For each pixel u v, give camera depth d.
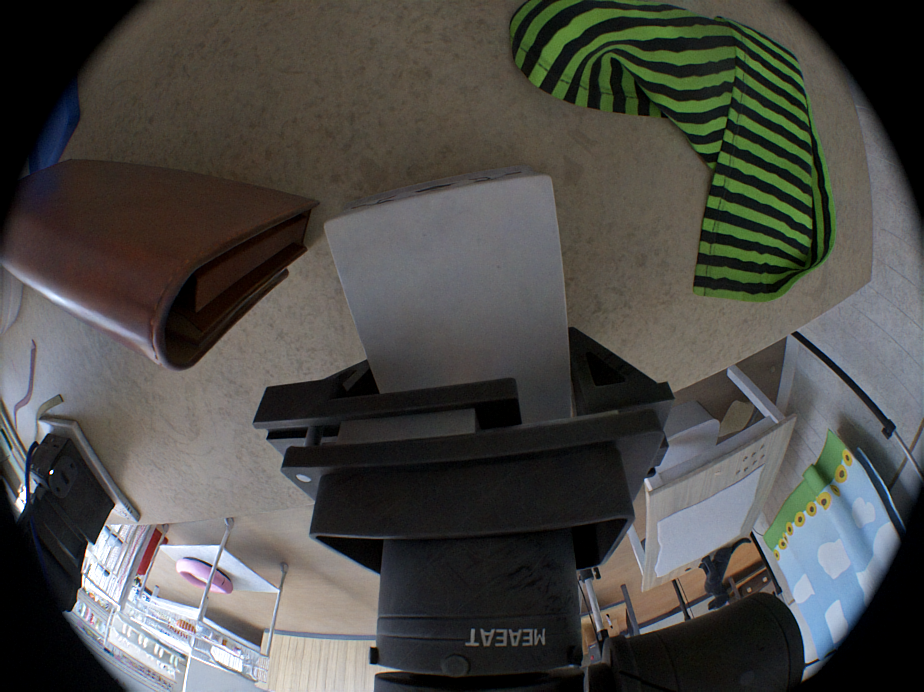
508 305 0.123
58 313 0.140
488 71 0.112
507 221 0.109
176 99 0.099
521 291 0.121
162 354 0.055
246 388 0.177
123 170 0.094
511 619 0.064
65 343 0.152
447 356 0.132
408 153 0.128
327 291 0.155
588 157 0.131
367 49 0.104
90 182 0.071
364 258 0.113
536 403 0.144
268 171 0.126
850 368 0.712
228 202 0.095
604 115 0.121
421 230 0.109
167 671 1.917
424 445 0.092
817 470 0.760
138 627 2.094
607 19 0.076
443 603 0.068
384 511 0.084
